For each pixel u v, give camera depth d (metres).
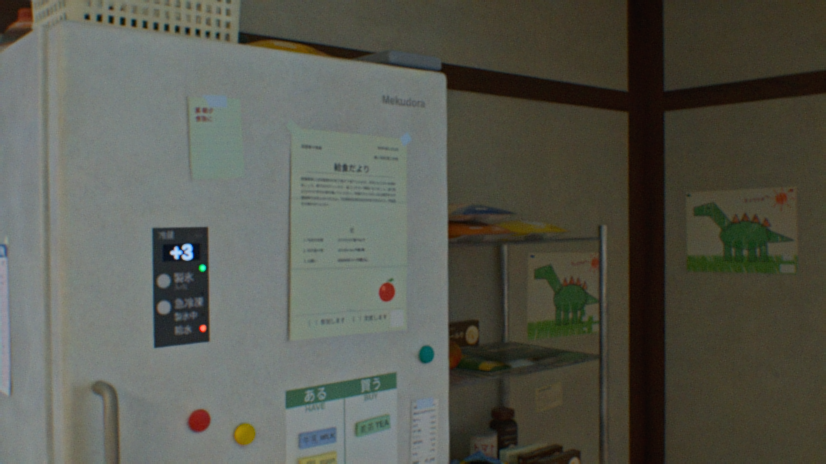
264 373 1.101
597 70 2.712
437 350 1.307
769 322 2.534
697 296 2.726
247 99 1.083
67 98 0.931
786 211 2.486
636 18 2.841
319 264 1.153
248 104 1.084
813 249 2.426
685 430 2.767
